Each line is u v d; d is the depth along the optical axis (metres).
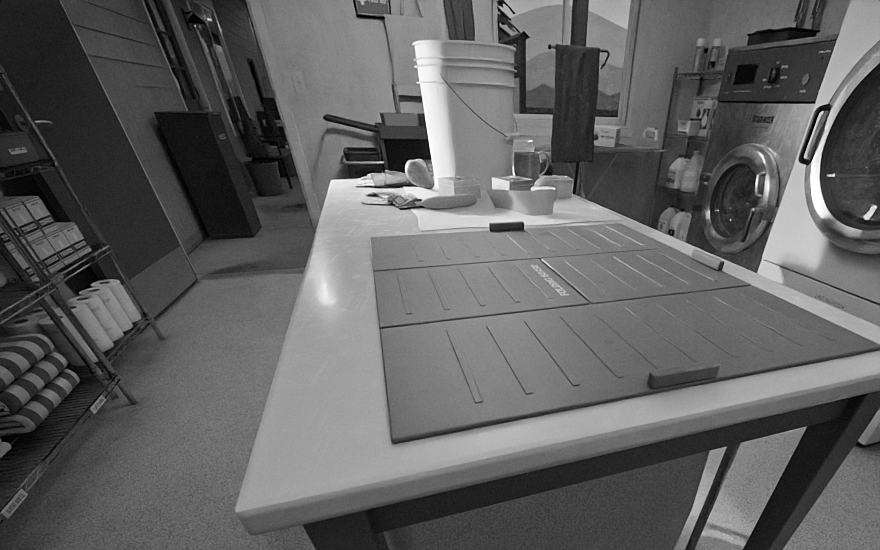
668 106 3.492
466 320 0.524
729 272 0.729
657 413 0.385
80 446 1.647
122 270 2.134
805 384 0.434
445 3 2.675
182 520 1.375
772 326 0.532
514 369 0.428
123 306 2.131
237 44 6.831
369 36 2.683
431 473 0.321
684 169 3.554
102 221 2.260
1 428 1.426
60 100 2.104
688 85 3.496
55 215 2.239
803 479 0.639
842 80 1.544
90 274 2.411
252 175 5.703
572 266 0.709
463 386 0.402
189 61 4.667
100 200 2.269
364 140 2.987
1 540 1.296
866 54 1.413
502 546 0.780
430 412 0.367
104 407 1.855
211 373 2.105
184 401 1.907
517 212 1.083
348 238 0.841
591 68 2.544
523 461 0.347
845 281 1.673
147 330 2.466
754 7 2.910
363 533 0.368
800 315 0.567
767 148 2.077
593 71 2.557
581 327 0.517
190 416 1.819
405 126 2.623
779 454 1.722
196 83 4.775
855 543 1.373
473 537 0.736
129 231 2.461
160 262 2.707
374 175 1.389
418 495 0.330
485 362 0.440
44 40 2.063
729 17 3.111
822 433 0.593
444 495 0.395
